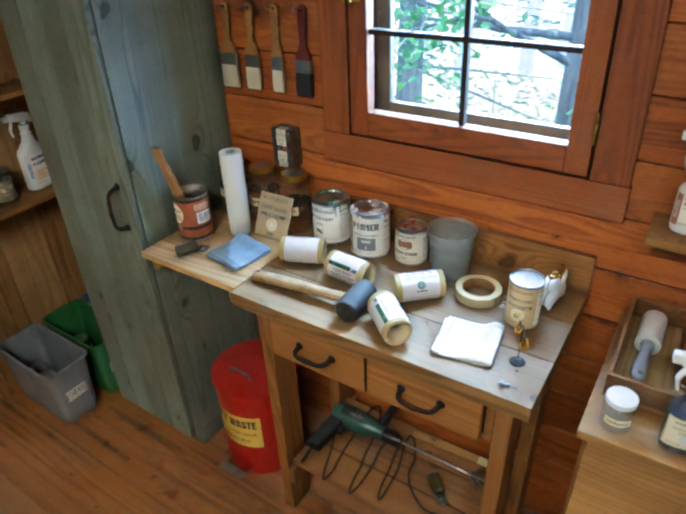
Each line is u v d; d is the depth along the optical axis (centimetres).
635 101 111.0
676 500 99.5
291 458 176.9
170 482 198.8
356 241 153.1
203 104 167.8
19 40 150.0
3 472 204.0
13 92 189.6
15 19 146.6
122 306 187.5
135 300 180.3
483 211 143.8
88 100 144.8
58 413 222.1
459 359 118.1
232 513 187.6
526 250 139.6
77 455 210.1
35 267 233.0
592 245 131.8
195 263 155.0
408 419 197.8
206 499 192.5
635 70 108.4
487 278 139.0
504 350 120.2
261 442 192.2
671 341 122.2
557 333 124.1
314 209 157.5
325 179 168.1
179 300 181.1
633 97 110.8
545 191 130.2
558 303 133.3
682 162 112.9
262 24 154.6
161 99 154.5
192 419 202.3
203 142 171.9
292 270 150.1
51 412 227.7
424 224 148.5
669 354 118.8
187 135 165.8
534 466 174.7
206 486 197.3
